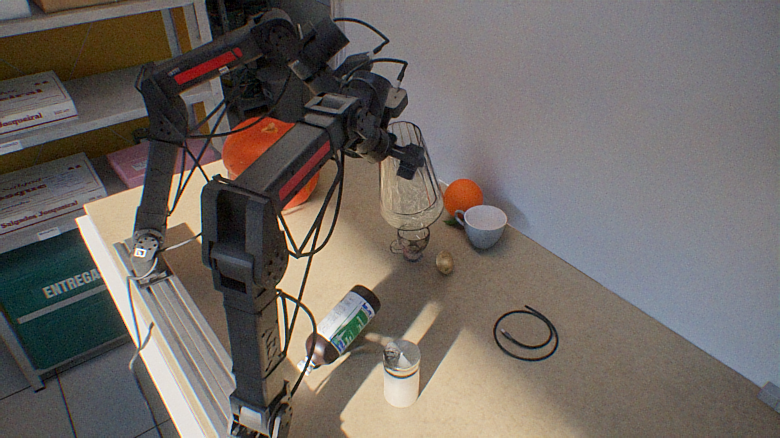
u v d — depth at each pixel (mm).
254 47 959
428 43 1395
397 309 1157
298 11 3407
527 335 1098
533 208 1303
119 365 2141
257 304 664
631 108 1006
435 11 1332
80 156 2050
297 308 762
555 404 970
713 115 893
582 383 1005
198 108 2374
